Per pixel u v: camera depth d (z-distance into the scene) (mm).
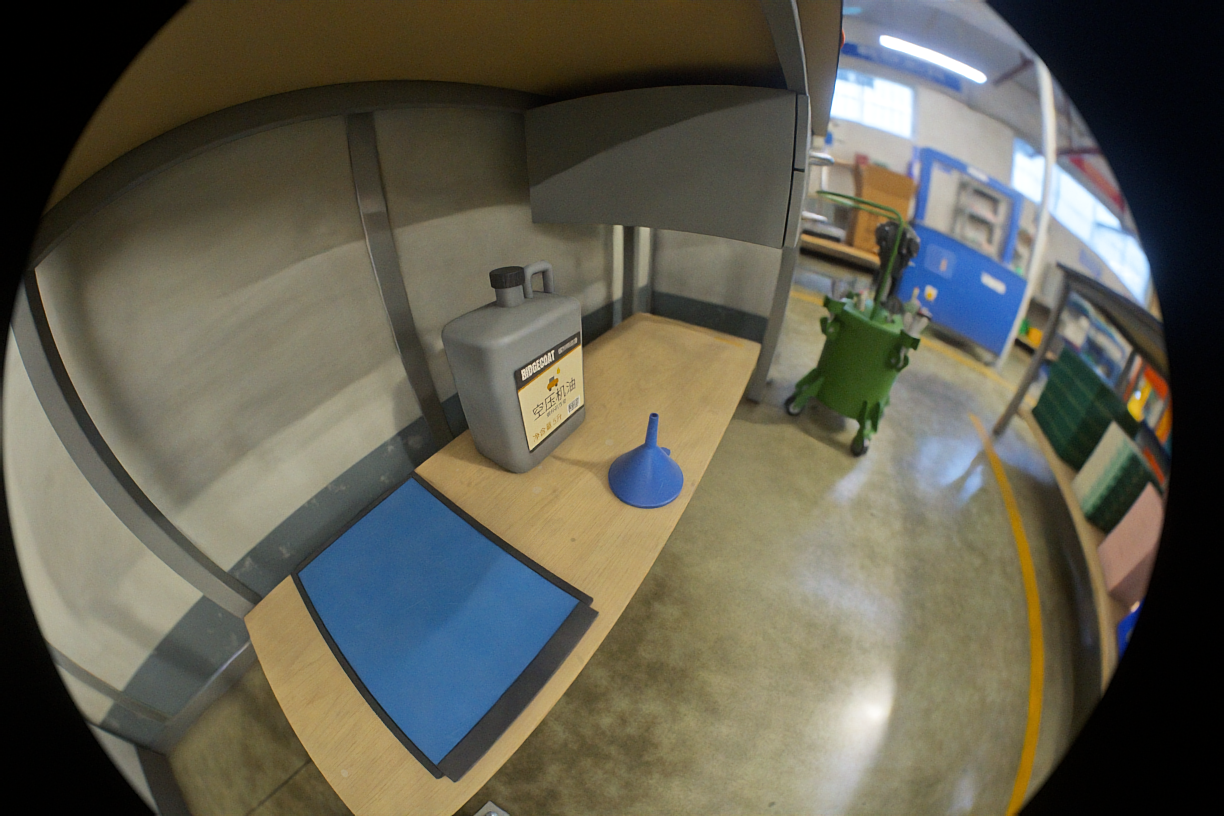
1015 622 245
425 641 300
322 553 375
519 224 622
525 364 414
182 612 216
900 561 485
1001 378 1126
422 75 243
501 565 382
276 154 210
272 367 335
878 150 2144
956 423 812
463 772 189
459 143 424
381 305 455
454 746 211
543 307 431
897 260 513
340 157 287
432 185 430
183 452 233
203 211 166
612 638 466
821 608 455
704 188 370
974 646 273
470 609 335
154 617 161
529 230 652
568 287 844
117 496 110
